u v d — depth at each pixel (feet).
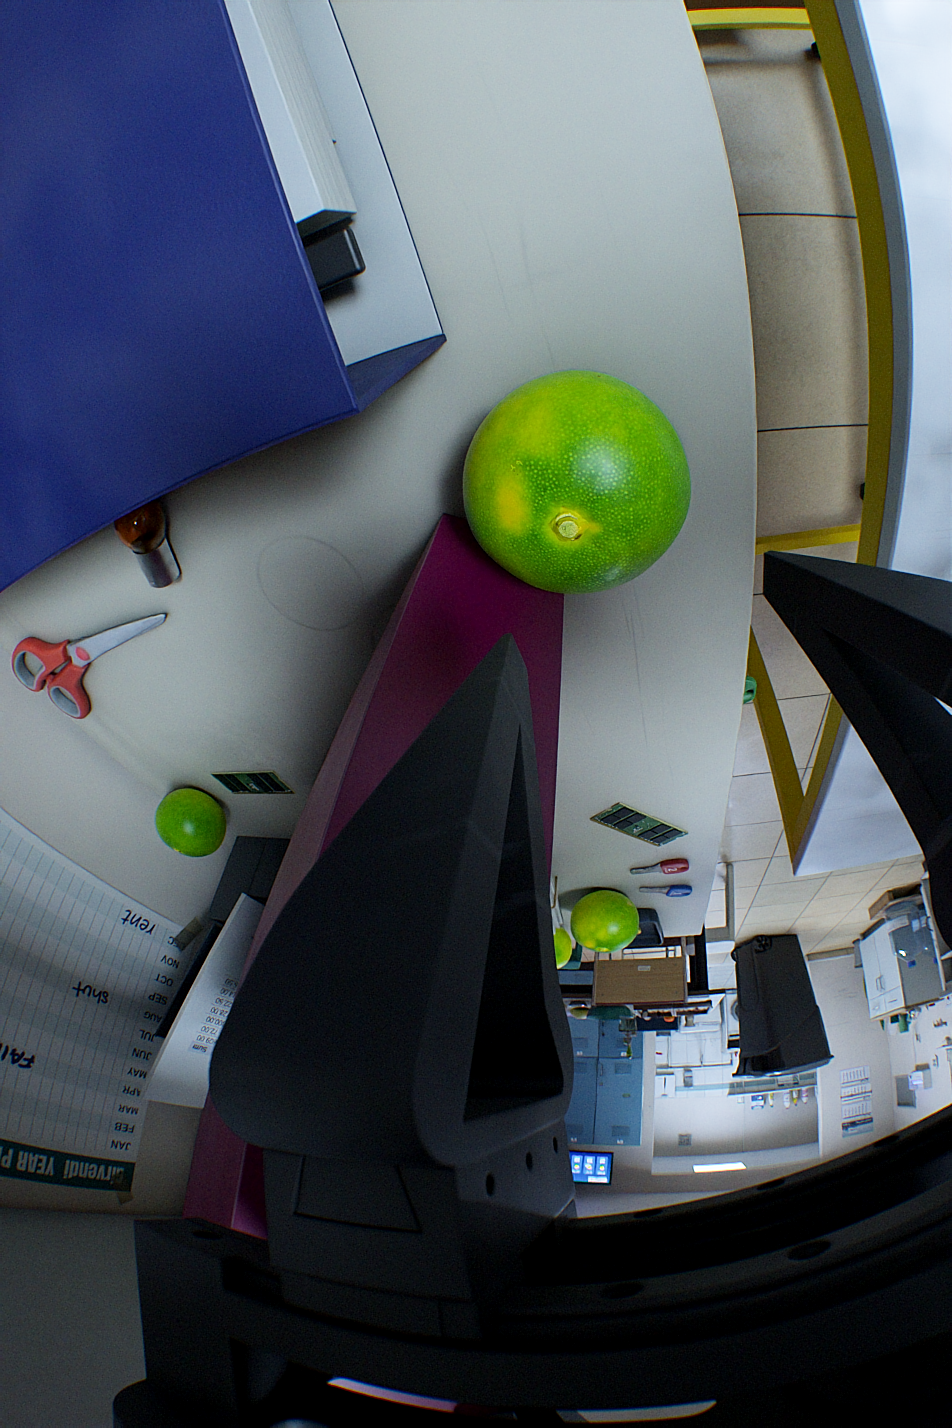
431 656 0.427
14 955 0.770
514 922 0.214
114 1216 0.618
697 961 7.018
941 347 0.443
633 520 0.369
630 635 0.684
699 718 0.800
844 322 2.337
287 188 0.241
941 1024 8.153
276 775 1.087
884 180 0.315
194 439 0.267
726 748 0.854
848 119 0.293
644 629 0.673
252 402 0.250
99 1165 0.711
